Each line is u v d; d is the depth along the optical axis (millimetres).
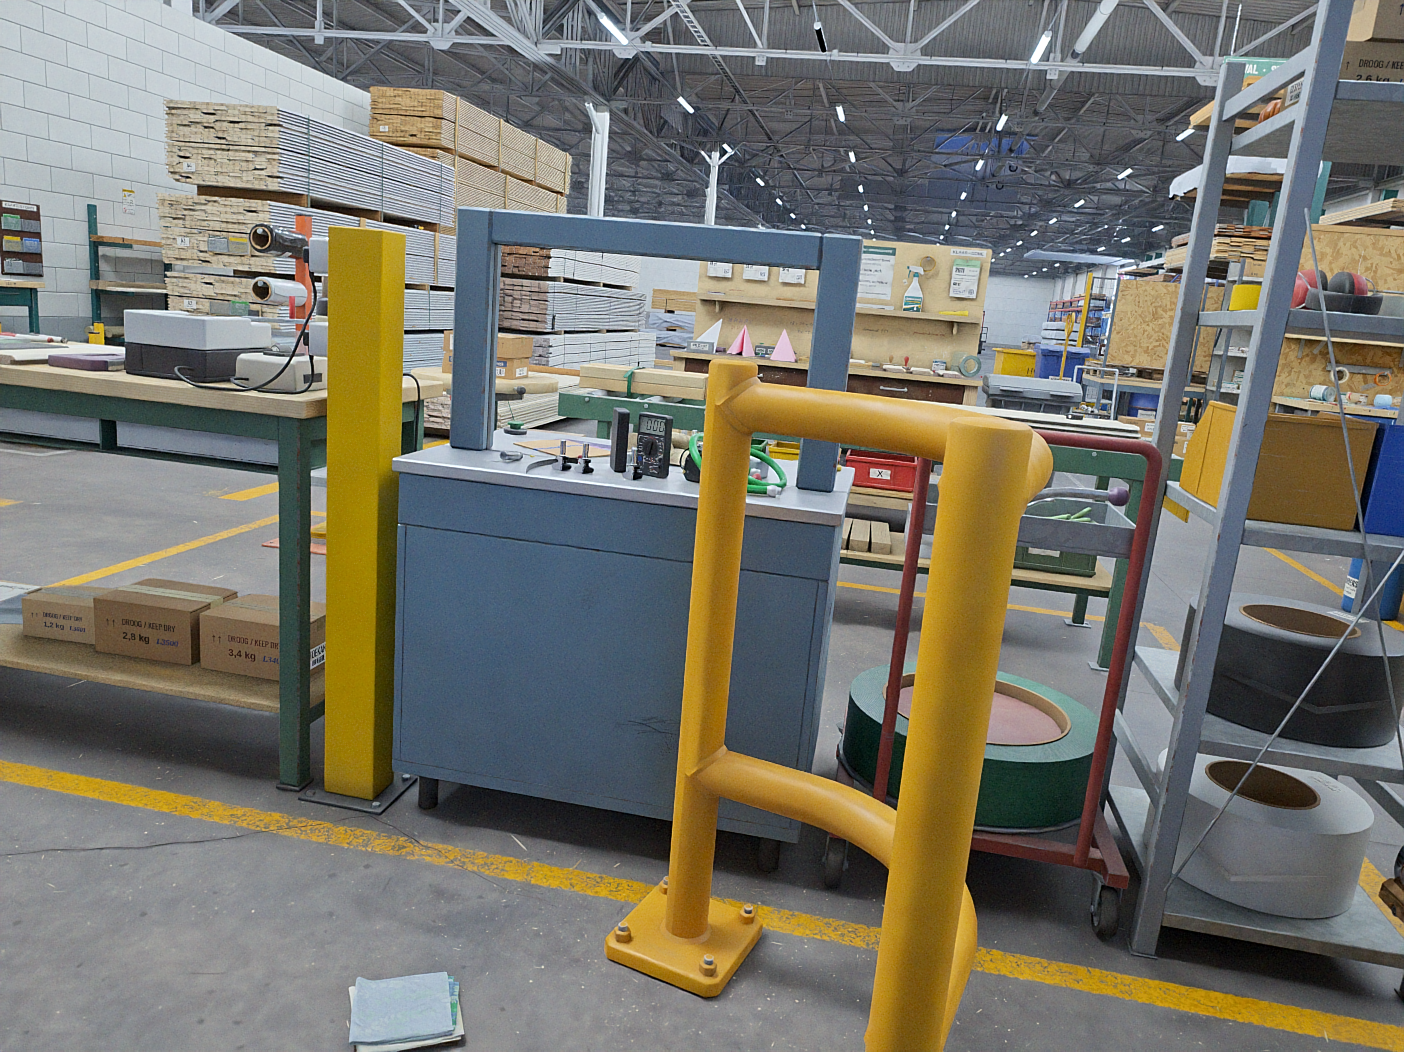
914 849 1027
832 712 2992
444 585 2075
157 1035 1517
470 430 2200
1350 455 1688
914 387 5349
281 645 2196
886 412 1468
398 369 2105
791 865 2142
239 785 2267
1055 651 3765
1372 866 2359
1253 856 1927
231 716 2609
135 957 1682
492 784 2146
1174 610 4508
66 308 8375
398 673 2137
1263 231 13110
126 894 1845
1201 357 9818
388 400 2079
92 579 3597
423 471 2023
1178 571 5305
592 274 13316
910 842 1030
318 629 2420
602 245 2065
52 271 8191
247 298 7455
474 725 2126
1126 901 2119
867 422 1484
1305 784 2096
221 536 4315
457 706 2125
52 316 8252
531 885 1985
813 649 1950
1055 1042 1676
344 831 2118
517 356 4043
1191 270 2154
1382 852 2433
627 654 2027
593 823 2240
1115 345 9946
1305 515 1822
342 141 8086
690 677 1701
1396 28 1680
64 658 2390
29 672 2767
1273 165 12626
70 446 2247
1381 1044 1743
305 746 2268
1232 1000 1825
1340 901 1944
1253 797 2187
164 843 2016
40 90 7867
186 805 2164
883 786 1983
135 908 1808
